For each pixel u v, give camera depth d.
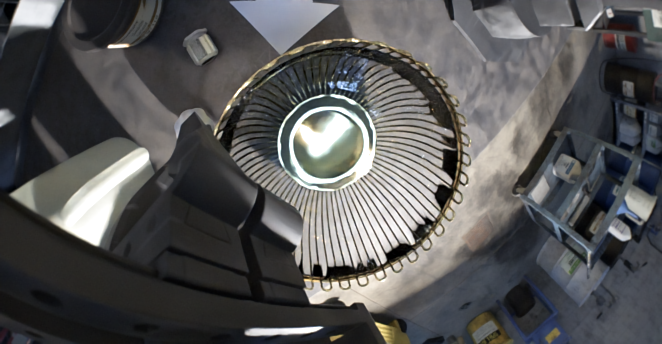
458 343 2.235
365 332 0.079
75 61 0.236
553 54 0.306
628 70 0.972
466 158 0.358
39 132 0.257
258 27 0.264
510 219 1.687
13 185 0.281
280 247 0.067
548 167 1.386
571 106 1.378
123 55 0.250
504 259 1.895
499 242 1.772
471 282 1.926
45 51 0.220
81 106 0.261
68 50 0.227
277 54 0.279
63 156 0.281
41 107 0.244
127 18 0.172
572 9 0.146
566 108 1.377
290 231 0.068
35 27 0.170
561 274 1.622
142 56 0.256
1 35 0.183
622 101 1.234
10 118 0.205
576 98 1.357
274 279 0.052
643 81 0.794
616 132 1.626
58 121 0.260
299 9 0.261
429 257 1.678
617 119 1.425
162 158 0.307
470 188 1.494
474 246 1.727
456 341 2.252
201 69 0.274
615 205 0.697
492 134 0.348
